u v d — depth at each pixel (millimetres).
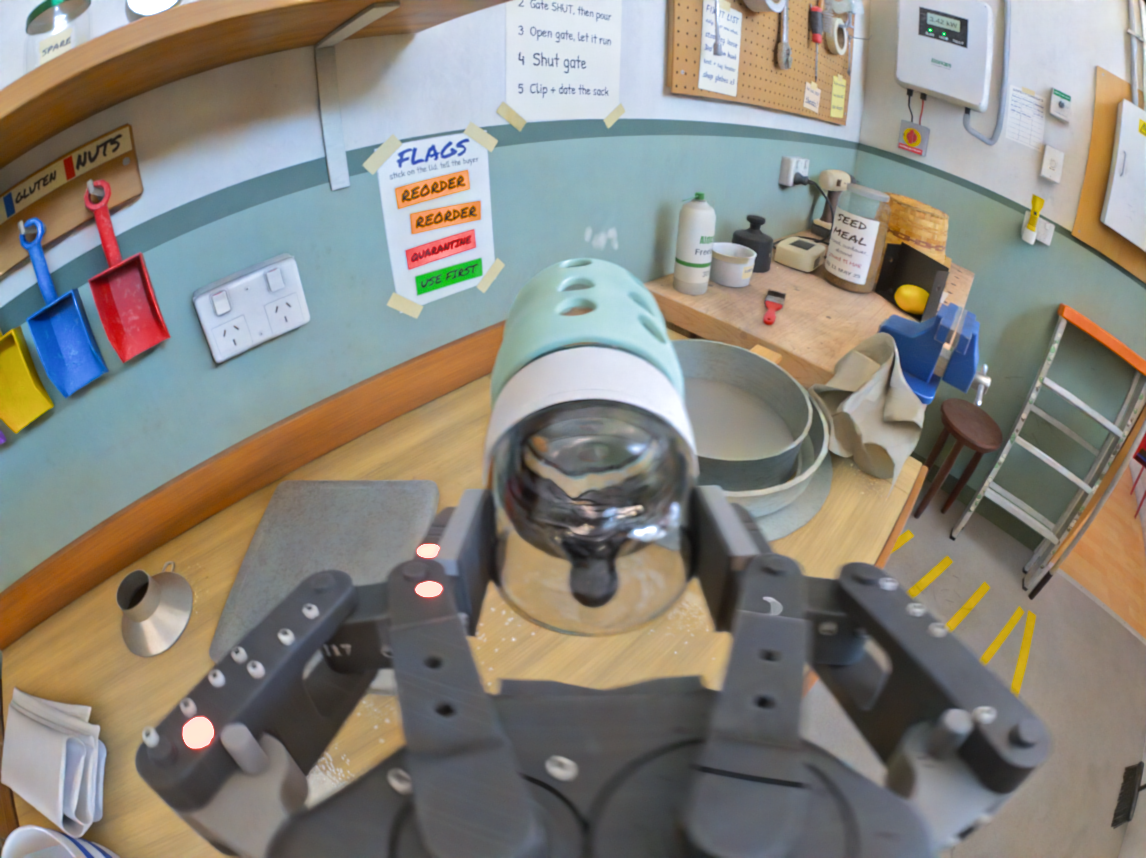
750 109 835
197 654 344
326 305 499
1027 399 1115
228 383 451
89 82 128
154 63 170
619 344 151
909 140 1104
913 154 1187
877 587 77
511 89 503
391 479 540
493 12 423
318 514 477
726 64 685
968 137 991
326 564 427
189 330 391
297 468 549
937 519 1524
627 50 573
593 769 50
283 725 60
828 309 822
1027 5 506
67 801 140
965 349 510
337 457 568
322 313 500
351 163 431
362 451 577
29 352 228
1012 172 925
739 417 604
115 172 245
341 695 80
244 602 384
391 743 311
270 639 68
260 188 376
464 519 112
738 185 939
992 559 1341
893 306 866
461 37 421
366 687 86
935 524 1506
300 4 185
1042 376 1037
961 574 1315
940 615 1207
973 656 55
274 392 500
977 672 51
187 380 412
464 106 480
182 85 258
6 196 160
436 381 645
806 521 482
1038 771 679
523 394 135
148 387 378
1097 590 1096
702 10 581
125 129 231
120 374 347
